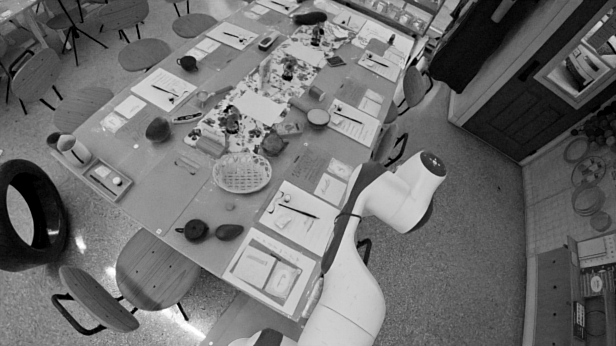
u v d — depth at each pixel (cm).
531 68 191.6
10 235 93.2
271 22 179.0
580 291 131.9
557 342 133.0
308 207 109.5
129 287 104.2
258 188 101.1
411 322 161.8
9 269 99.1
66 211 152.8
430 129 265.1
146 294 104.6
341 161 125.9
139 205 95.6
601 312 114.0
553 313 148.5
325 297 38.1
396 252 186.7
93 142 105.0
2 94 185.7
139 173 102.6
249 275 91.1
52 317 119.4
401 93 286.7
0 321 107.6
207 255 92.1
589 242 143.1
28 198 137.2
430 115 277.5
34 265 108.3
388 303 166.2
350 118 140.1
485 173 249.6
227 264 92.0
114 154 104.4
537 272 186.8
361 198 46.7
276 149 112.0
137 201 96.2
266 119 129.6
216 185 107.0
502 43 216.8
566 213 183.8
